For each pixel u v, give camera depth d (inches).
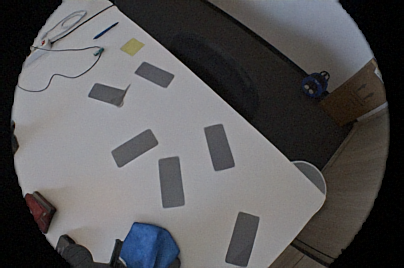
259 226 17.42
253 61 60.16
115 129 21.22
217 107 21.95
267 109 54.03
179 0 72.28
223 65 21.87
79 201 18.42
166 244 16.62
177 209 18.16
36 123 21.75
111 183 19.10
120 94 22.80
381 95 32.95
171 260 15.51
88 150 20.39
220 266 16.21
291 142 50.45
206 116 21.57
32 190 18.68
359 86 37.79
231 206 18.16
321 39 43.54
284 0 43.95
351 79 38.77
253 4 53.28
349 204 26.07
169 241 16.69
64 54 25.75
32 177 19.24
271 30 55.42
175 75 23.62
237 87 21.56
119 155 20.12
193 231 17.41
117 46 25.71
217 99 22.32
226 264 16.26
